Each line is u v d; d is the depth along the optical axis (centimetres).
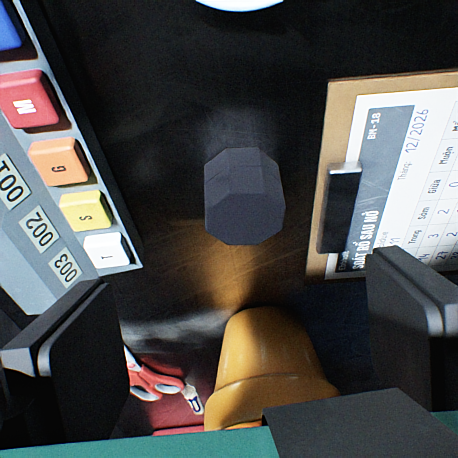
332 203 35.3
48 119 25.6
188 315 50.2
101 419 9.3
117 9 25.0
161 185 35.1
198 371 61.5
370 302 10.5
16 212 29.6
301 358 44.0
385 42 27.0
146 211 37.3
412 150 33.0
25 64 24.4
